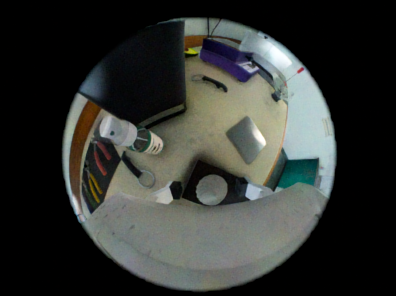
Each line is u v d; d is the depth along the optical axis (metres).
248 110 0.150
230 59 0.105
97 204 0.089
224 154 0.138
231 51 0.080
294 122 0.593
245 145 0.139
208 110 0.140
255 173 0.143
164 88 0.062
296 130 0.629
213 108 0.141
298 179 0.663
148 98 0.064
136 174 0.110
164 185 0.125
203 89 0.142
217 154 0.137
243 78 0.135
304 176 0.560
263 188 0.057
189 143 0.133
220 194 0.071
